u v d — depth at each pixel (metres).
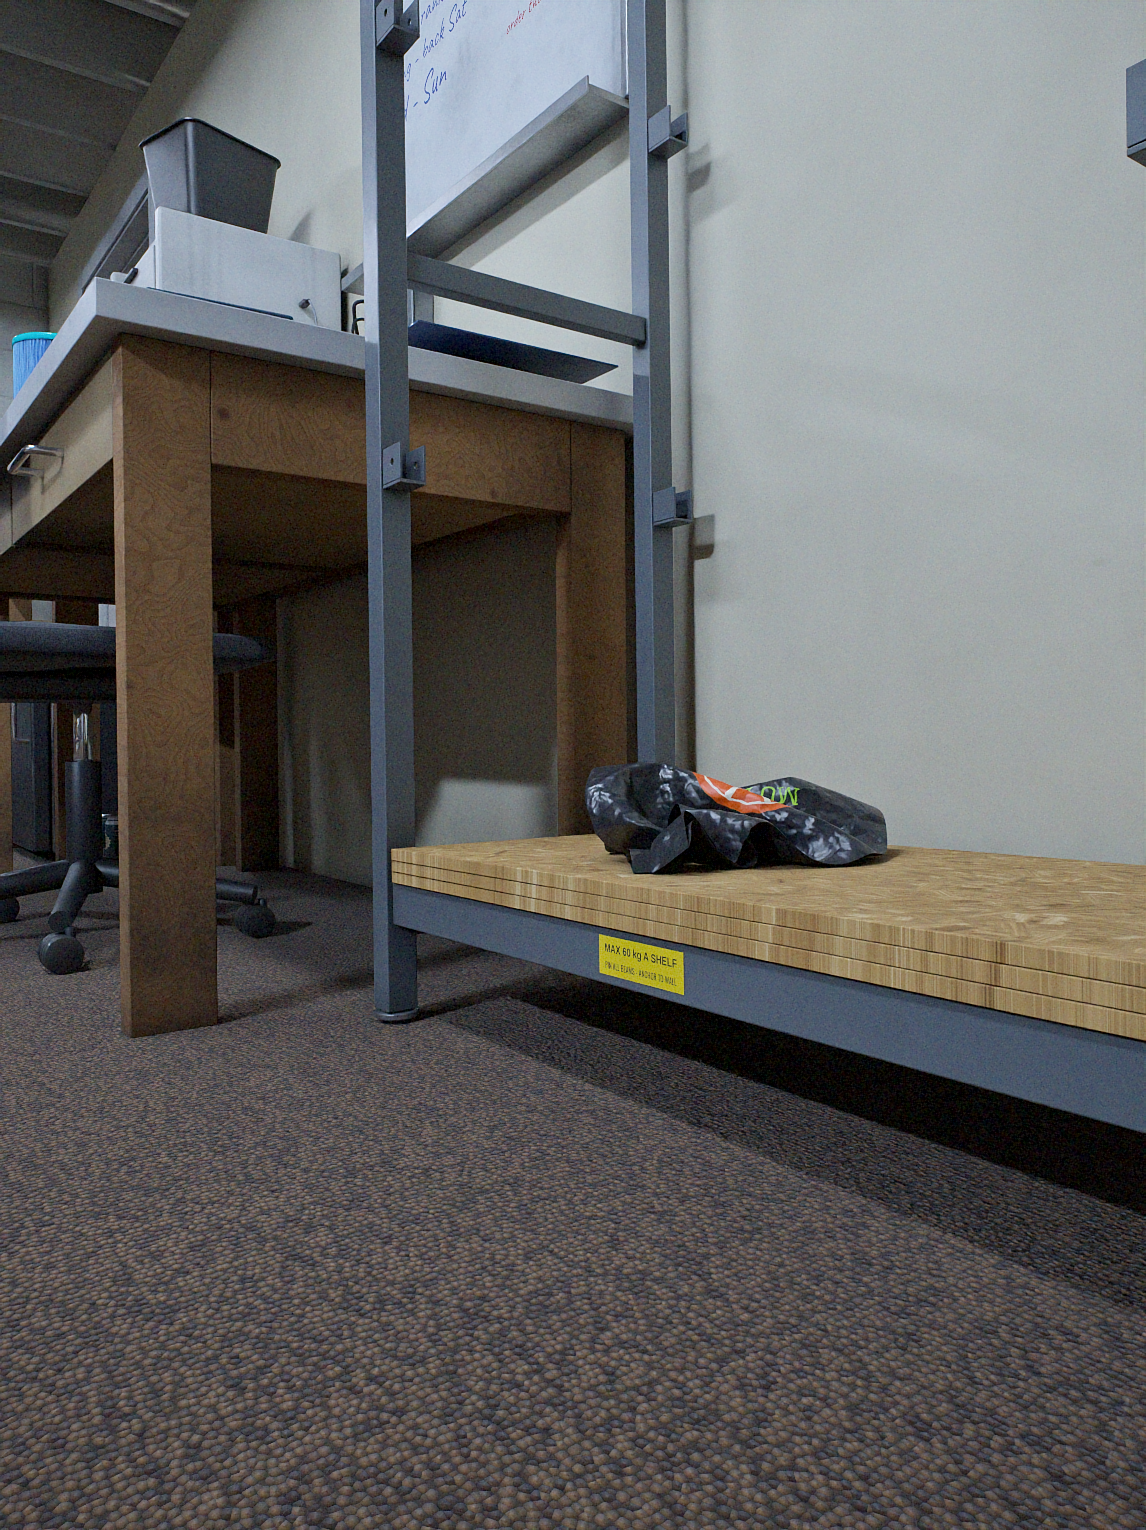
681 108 1.430
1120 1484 0.444
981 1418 0.487
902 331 1.154
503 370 1.333
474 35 1.825
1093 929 0.607
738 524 1.356
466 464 1.338
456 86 1.876
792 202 1.276
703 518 1.408
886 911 0.680
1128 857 0.967
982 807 1.085
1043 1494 0.438
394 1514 0.430
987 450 1.074
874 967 0.640
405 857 1.120
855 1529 0.420
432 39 1.942
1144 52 0.946
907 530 1.152
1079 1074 0.543
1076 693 1.004
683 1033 1.119
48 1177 0.763
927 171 1.126
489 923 0.999
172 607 1.137
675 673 1.456
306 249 2.207
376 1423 0.487
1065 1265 0.626
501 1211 0.703
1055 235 1.014
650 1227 0.679
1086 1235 0.663
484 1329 0.563
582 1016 1.190
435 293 1.216
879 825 1.017
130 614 1.113
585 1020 1.173
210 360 1.159
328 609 2.383
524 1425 0.485
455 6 1.875
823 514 1.245
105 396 1.160
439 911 1.076
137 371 1.115
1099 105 0.978
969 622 1.094
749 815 0.979
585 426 1.441
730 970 0.744
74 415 1.284
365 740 2.240
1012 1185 0.737
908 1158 0.786
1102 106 0.976
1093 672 0.991
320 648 2.422
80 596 2.293
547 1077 0.978
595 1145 0.815
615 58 1.520
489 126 1.791
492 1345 0.548
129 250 3.878
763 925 0.713
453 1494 0.441
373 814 1.179
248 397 1.182
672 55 1.443
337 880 2.341
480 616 1.863
